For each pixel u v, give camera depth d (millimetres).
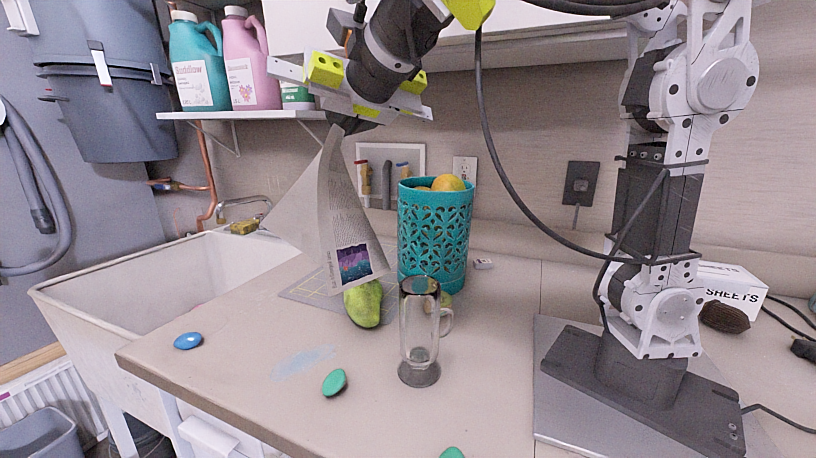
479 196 879
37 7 848
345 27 328
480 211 891
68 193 1165
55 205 1080
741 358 474
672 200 296
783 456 334
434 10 234
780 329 540
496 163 243
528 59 666
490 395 410
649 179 315
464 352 487
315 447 345
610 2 249
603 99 700
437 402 399
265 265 1118
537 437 349
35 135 1073
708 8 243
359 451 340
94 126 973
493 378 437
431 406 394
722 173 657
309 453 347
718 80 258
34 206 1064
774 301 626
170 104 1146
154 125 1068
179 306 1113
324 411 387
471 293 656
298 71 317
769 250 665
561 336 494
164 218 1543
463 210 589
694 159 290
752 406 370
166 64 1109
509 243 841
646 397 371
